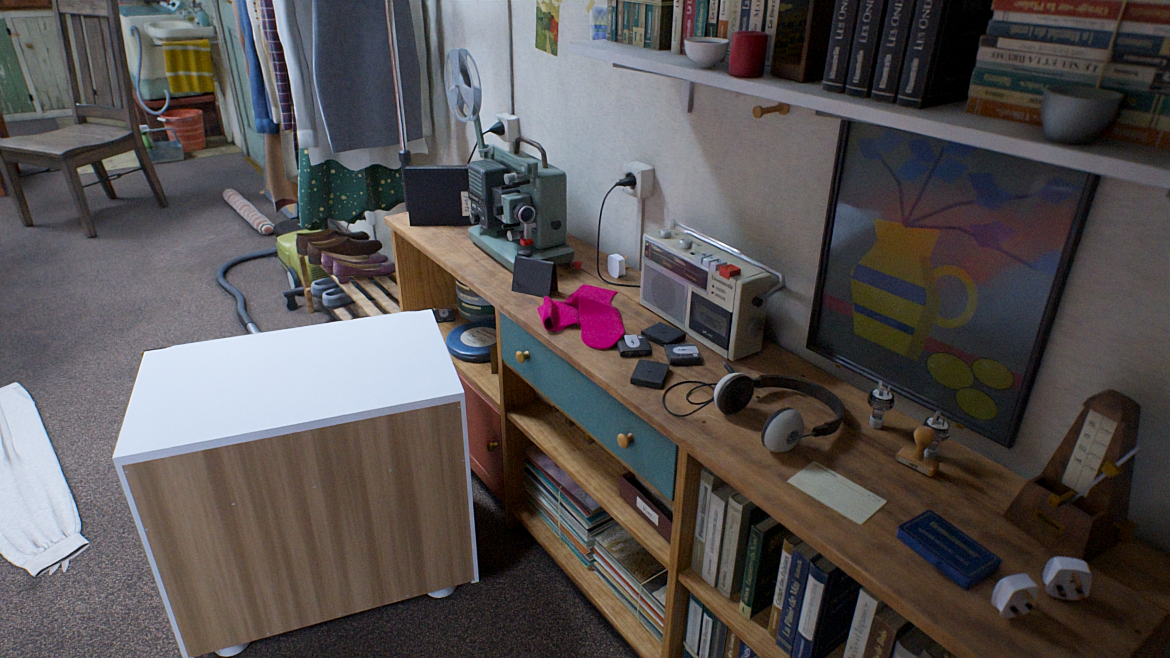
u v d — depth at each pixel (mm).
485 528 2048
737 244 1560
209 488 1447
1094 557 1012
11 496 2112
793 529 1078
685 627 1506
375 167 2566
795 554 1169
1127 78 812
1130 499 1063
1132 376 1018
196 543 1491
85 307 3173
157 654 1690
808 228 1397
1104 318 1027
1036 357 1099
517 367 1723
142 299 3246
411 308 2301
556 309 1623
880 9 975
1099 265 1015
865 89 1023
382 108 2268
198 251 3720
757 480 1150
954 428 1260
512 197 1765
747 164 1479
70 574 1892
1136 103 811
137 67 5213
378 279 2759
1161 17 775
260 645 1713
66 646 1707
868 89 1024
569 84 1896
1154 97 797
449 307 2359
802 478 1153
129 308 3170
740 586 1362
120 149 3939
